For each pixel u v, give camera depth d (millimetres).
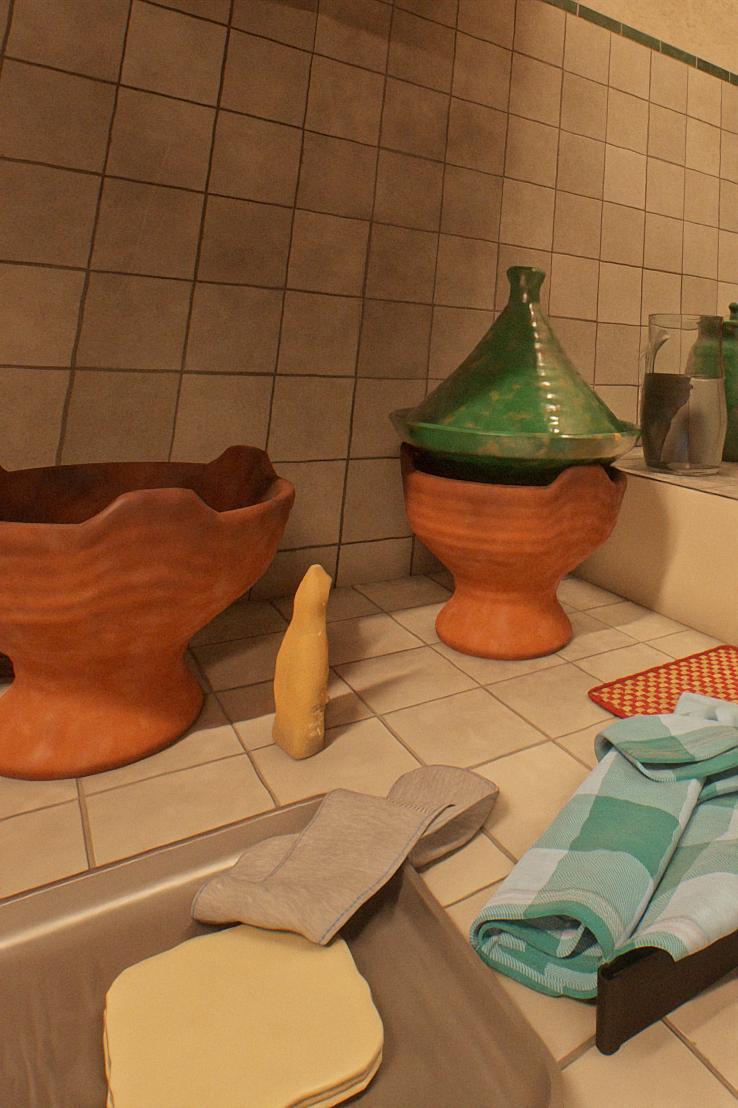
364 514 875
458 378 737
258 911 334
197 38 804
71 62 727
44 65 713
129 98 757
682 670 670
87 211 725
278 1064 273
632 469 927
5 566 428
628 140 1219
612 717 581
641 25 1269
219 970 313
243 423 798
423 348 944
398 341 923
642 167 1234
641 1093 284
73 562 433
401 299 931
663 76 1289
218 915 339
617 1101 281
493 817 447
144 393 741
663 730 484
